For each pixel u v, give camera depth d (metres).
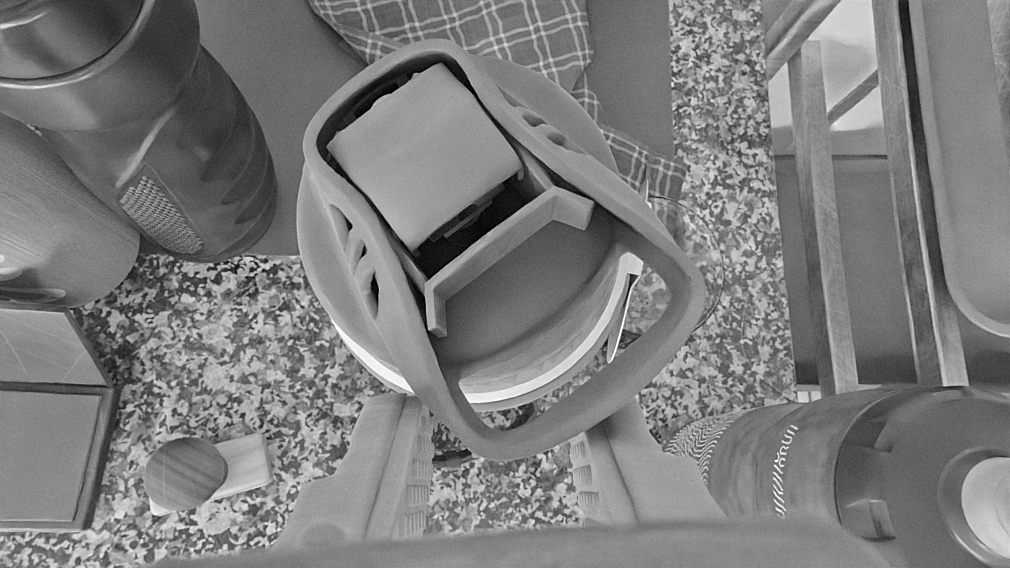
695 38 0.524
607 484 0.106
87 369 0.407
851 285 1.047
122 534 0.421
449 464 0.424
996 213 0.617
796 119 0.772
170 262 0.454
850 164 1.074
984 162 0.626
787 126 1.076
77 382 0.418
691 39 0.524
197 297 0.451
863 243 1.062
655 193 0.487
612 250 0.148
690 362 0.475
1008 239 0.613
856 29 0.848
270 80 0.484
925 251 0.581
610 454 0.115
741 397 0.474
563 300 0.148
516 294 0.148
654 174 0.492
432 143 0.133
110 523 0.422
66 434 0.417
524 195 0.162
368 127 0.143
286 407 0.444
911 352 1.036
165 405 0.437
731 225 0.498
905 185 0.602
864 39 0.868
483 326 0.147
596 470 0.111
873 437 0.248
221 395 0.441
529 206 0.131
